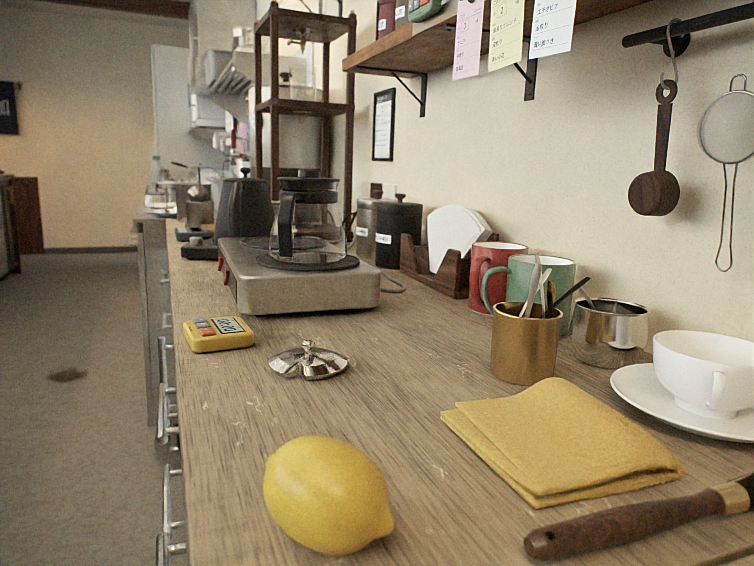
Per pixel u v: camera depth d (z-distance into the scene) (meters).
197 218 1.424
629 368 0.506
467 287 0.846
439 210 0.950
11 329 3.260
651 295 0.597
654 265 0.592
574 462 0.341
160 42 5.749
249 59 1.832
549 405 0.411
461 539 0.287
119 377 2.608
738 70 0.497
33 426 2.109
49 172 5.621
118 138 5.790
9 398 2.342
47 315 3.570
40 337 3.136
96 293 4.189
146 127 5.868
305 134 1.598
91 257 5.669
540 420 0.396
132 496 1.696
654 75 0.581
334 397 0.456
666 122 0.519
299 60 1.893
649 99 0.589
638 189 0.536
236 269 0.693
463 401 0.424
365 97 1.396
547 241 0.756
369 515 0.255
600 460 0.341
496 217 0.869
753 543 0.293
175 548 0.462
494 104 0.861
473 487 0.334
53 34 5.388
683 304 0.561
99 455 1.921
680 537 0.295
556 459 0.344
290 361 0.500
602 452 0.347
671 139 0.565
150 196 2.141
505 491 0.331
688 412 0.436
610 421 0.374
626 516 0.280
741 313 0.504
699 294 0.543
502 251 0.703
